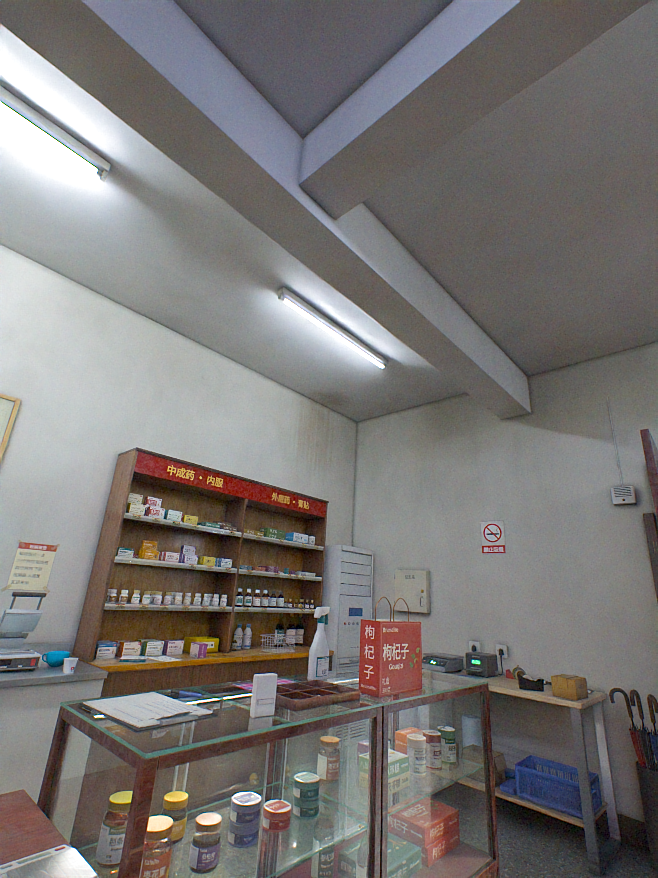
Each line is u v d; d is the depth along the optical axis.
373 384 4.263
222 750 0.988
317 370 4.066
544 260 2.612
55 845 0.946
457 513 4.021
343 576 4.072
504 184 2.160
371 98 1.702
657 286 2.764
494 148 1.994
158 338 3.473
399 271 2.473
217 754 0.978
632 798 2.715
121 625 2.873
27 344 2.783
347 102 1.821
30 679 2.002
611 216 2.298
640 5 1.292
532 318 3.140
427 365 3.855
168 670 2.639
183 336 3.648
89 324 3.093
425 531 4.192
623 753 2.798
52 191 2.369
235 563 3.333
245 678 3.027
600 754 2.821
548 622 3.280
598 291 2.837
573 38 1.372
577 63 1.672
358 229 2.224
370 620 1.595
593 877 2.316
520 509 3.649
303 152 1.964
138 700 1.234
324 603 4.056
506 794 2.742
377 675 1.514
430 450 4.412
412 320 2.652
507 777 3.013
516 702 3.276
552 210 2.284
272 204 1.922
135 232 2.605
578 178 2.108
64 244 2.738
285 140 1.904
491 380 3.299
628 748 2.789
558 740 3.041
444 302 2.864
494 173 2.108
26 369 2.753
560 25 1.344
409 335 2.804
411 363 3.839
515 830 2.733
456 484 4.110
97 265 2.899
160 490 3.238
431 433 4.462
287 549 4.037
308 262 2.243
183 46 1.561
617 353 3.485
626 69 1.682
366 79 1.763
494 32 1.369
